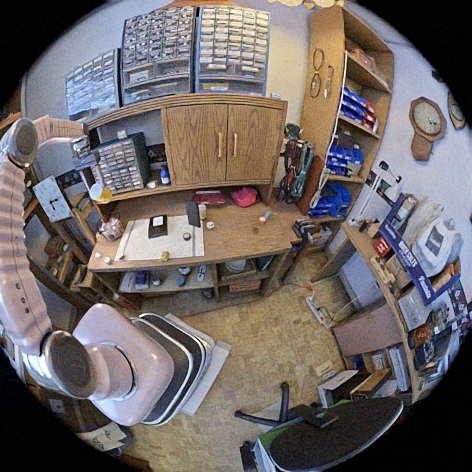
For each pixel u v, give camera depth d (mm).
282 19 250
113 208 863
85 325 254
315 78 514
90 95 291
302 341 904
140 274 829
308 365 752
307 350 845
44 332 64
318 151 733
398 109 366
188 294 1184
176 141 575
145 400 160
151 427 303
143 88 470
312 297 1096
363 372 494
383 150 653
